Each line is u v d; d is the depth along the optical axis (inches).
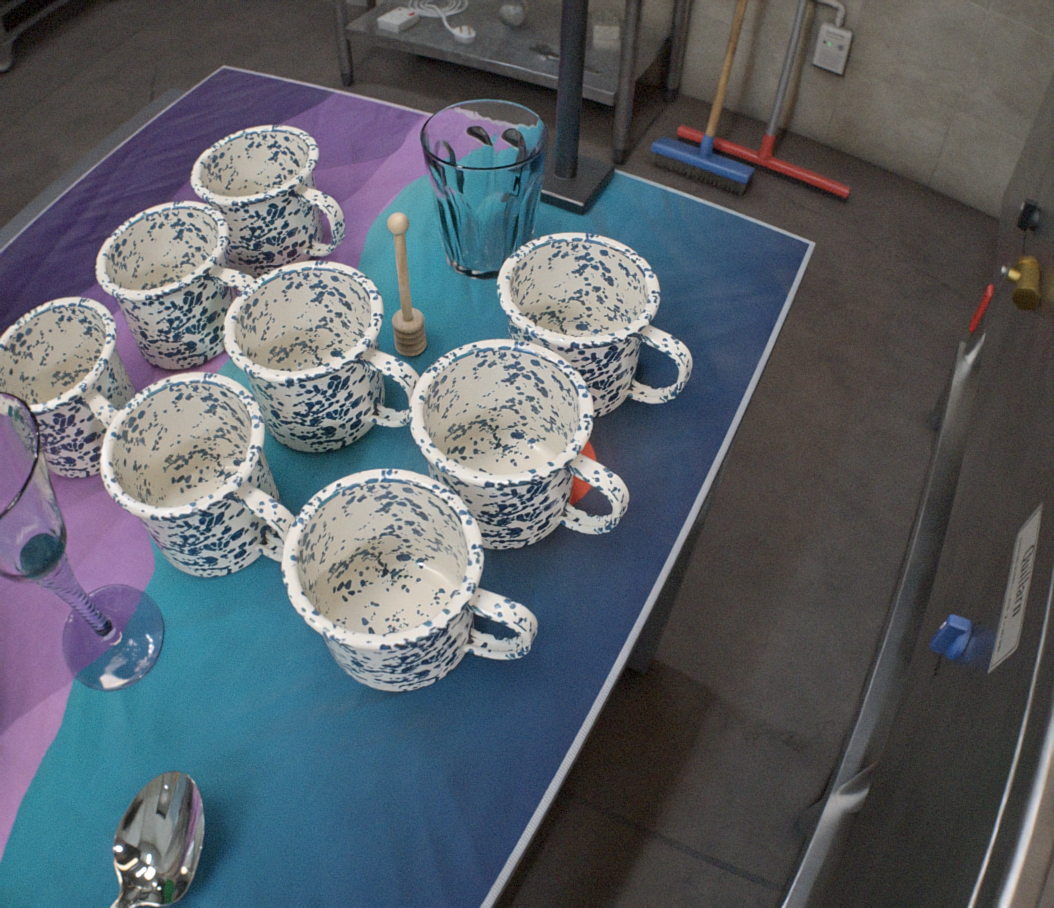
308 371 17.57
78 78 91.58
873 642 51.69
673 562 18.74
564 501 18.46
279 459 20.07
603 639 17.68
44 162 80.78
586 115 83.54
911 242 74.24
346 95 29.17
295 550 15.24
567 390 17.92
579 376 17.61
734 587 54.00
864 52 72.24
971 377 54.37
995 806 16.30
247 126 28.13
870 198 77.75
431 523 17.03
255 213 21.49
